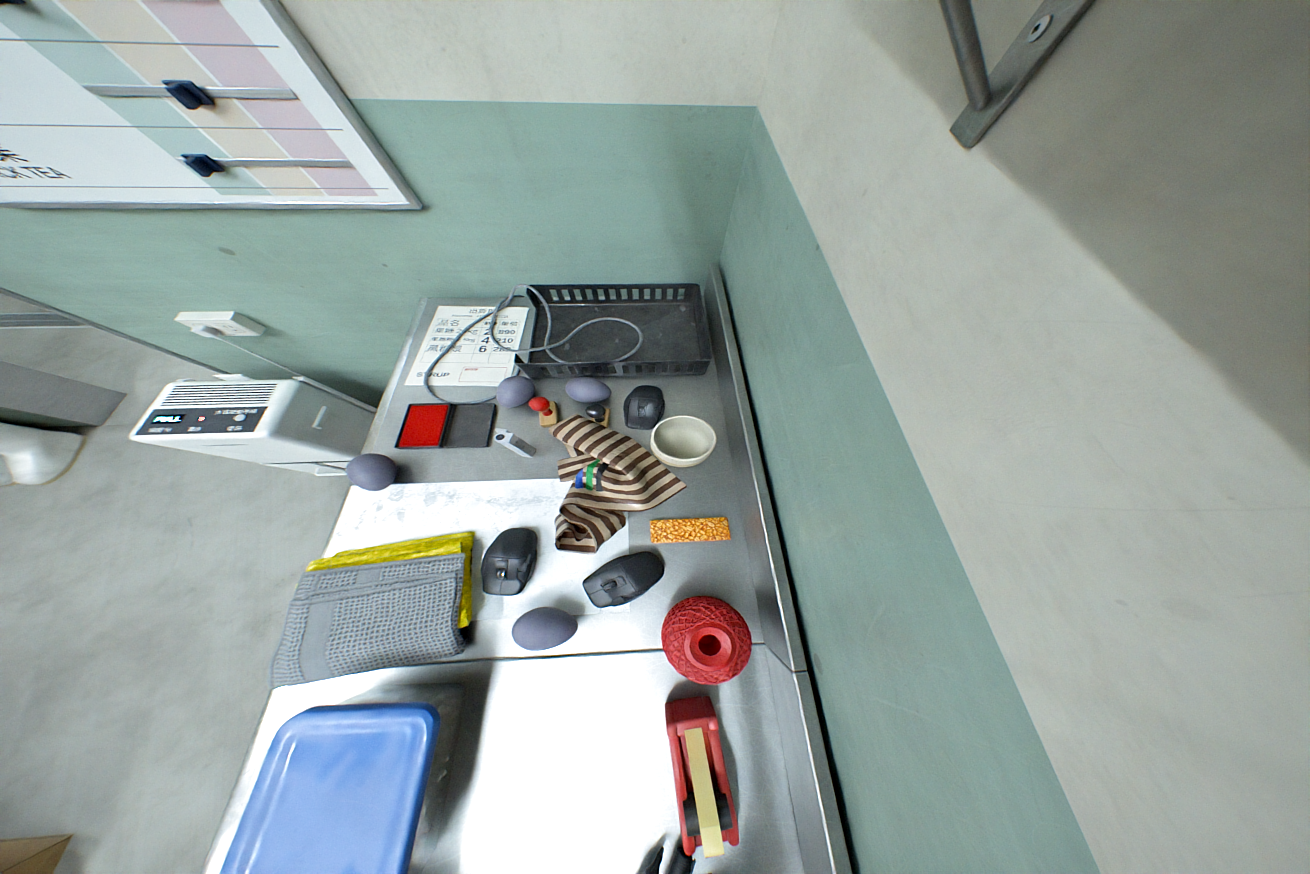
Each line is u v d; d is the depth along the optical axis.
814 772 0.320
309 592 0.426
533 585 0.472
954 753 0.195
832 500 0.312
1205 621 0.103
